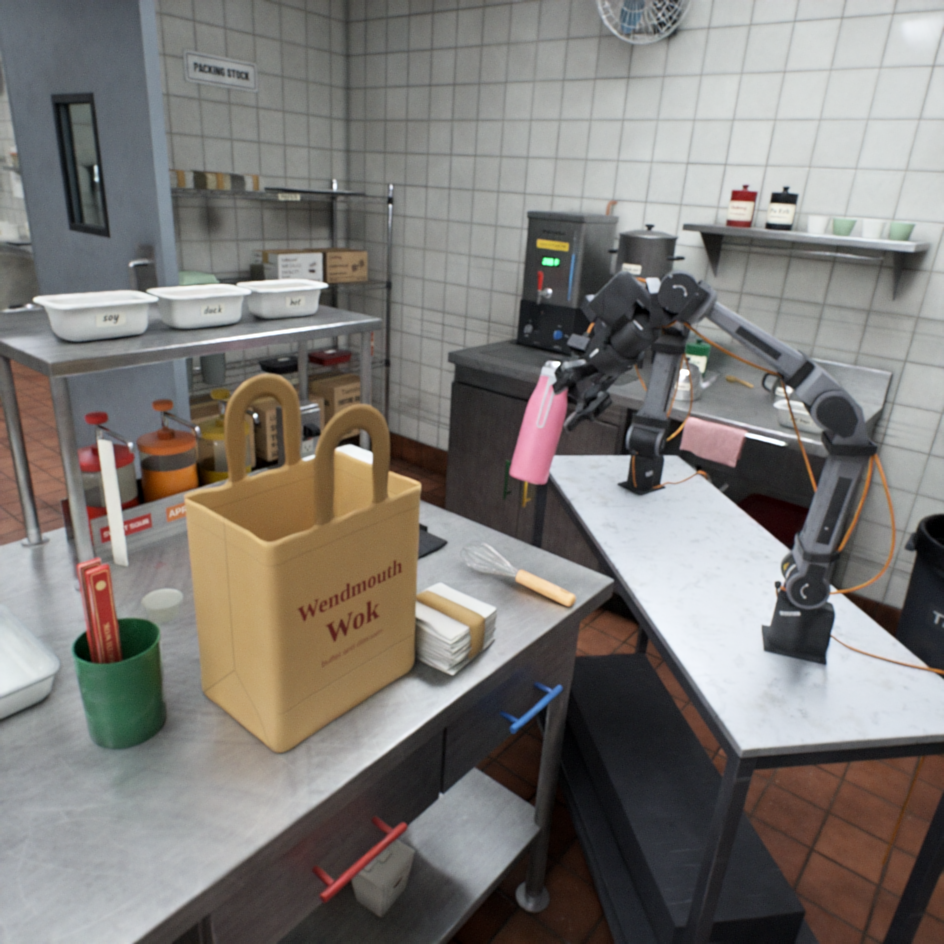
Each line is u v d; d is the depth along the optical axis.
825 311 2.606
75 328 1.158
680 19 2.489
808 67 2.450
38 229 2.786
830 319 2.602
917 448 2.529
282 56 3.454
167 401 1.369
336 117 3.787
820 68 2.429
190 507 0.878
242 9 3.240
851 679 1.096
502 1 3.103
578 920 1.628
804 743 0.959
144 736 0.901
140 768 0.865
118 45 2.130
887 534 2.662
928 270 2.379
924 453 2.520
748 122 2.610
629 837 1.499
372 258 3.982
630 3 2.571
